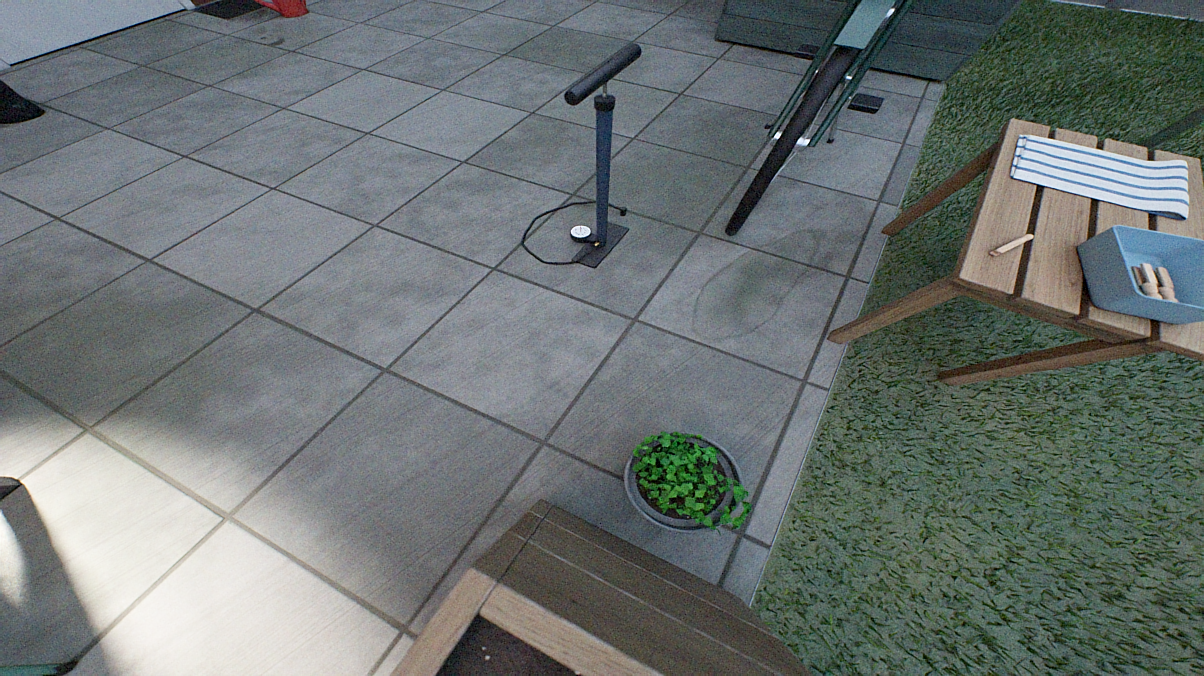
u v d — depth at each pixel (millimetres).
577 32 2029
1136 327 566
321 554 759
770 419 908
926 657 672
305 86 1724
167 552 760
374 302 1087
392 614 709
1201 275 571
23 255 1178
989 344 1017
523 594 350
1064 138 822
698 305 1084
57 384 951
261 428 893
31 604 715
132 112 1609
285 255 1181
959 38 1578
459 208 1297
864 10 621
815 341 1023
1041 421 905
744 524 790
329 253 1186
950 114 1600
